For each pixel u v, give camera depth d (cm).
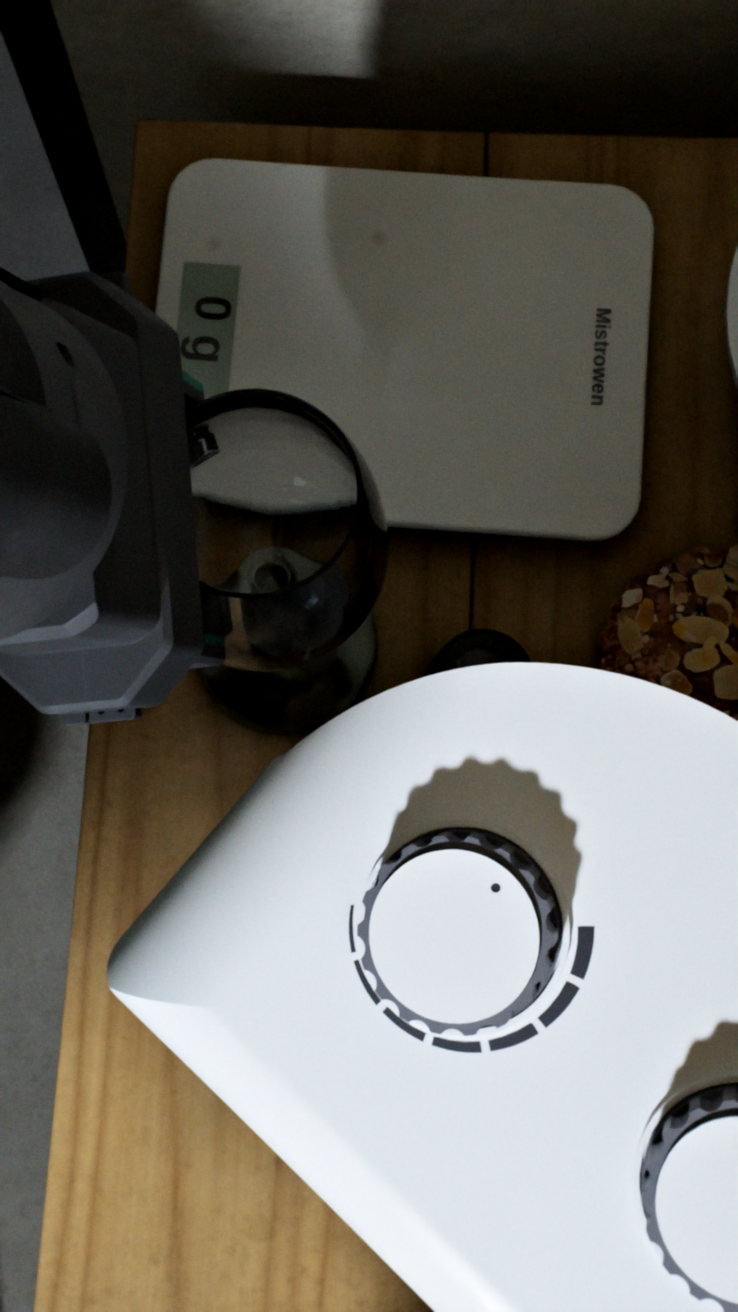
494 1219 41.8
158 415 47.7
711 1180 39.2
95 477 34.6
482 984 40.3
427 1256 42.2
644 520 74.2
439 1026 40.6
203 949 43.6
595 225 75.5
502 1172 41.8
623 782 41.4
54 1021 152.7
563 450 73.1
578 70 80.1
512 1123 41.7
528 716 41.9
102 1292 67.1
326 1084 42.7
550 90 81.8
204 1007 43.3
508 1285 41.7
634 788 41.4
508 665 42.0
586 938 41.5
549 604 73.4
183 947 43.9
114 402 41.2
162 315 74.7
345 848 42.7
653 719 41.3
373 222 75.6
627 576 73.6
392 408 73.6
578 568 73.7
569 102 82.7
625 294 74.7
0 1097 151.3
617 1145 41.2
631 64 79.6
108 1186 68.0
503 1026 41.6
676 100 82.3
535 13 76.1
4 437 31.2
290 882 43.0
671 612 71.9
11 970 153.8
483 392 73.7
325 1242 67.5
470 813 42.1
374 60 80.0
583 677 41.7
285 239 75.5
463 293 74.8
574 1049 41.5
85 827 71.3
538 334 74.4
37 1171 149.8
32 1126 150.7
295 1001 42.9
